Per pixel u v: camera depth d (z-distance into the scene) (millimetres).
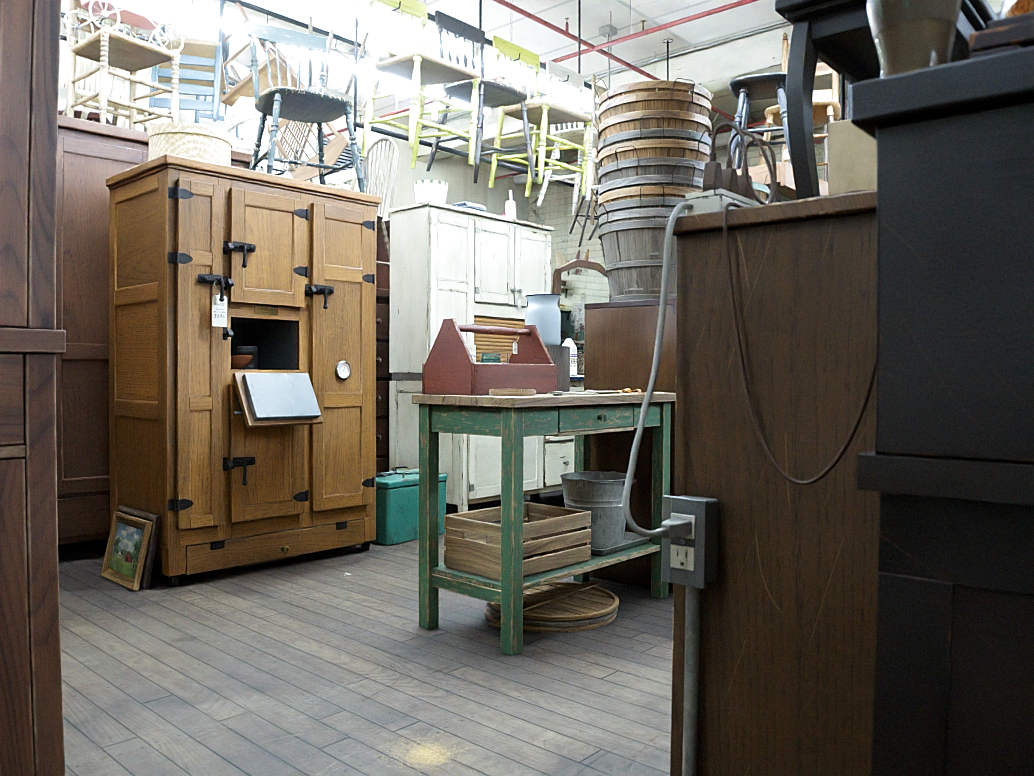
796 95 1233
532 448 4643
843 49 1377
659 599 2985
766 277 974
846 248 909
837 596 919
